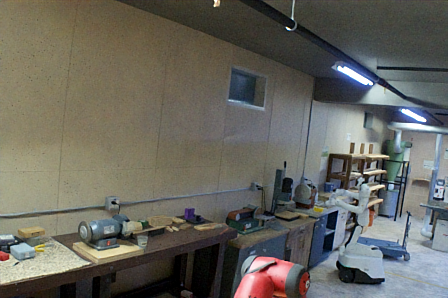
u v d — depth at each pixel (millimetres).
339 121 6664
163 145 3348
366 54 3607
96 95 2743
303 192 5117
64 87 2528
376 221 8484
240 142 4282
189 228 3211
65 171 2612
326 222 5216
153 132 3236
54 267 2028
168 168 3432
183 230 3131
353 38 3082
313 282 4630
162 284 3363
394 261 5657
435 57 3263
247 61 4199
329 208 5344
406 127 7279
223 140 4026
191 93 3550
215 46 3737
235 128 4173
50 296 2596
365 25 2663
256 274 1006
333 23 2739
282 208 4827
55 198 2569
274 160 4949
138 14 2944
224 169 4106
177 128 3461
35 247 2233
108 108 2842
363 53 3583
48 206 2531
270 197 4990
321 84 5603
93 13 2624
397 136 8345
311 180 5989
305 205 5161
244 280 1005
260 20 2926
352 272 4663
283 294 1026
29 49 2290
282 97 4915
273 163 4937
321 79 5605
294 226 4367
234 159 4230
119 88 2899
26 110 2330
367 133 8153
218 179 4043
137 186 3165
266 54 4307
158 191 3366
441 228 6385
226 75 3933
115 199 2917
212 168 3939
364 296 4274
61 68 2490
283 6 2507
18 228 2365
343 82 5381
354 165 7676
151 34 3078
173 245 2722
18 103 2281
